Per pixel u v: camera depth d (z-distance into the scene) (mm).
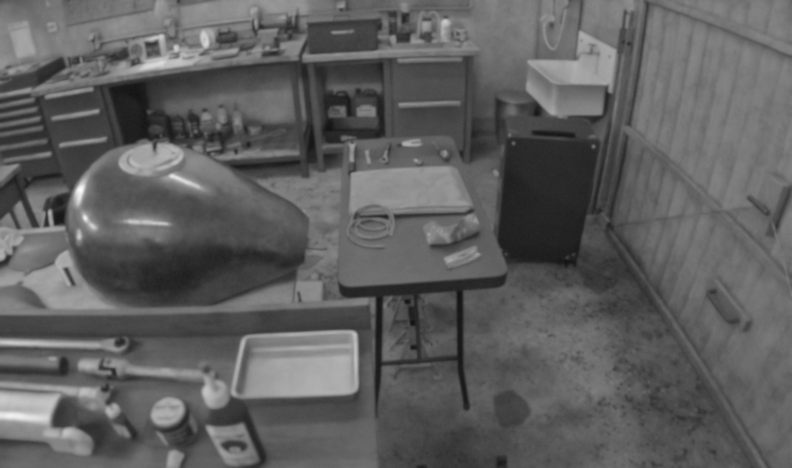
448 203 1645
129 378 862
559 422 1755
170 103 3692
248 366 900
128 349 920
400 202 1651
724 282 1747
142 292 1065
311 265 2618
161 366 895
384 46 3214
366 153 2028
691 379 1869
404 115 3352
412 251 1456
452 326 2221
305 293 2281
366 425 797
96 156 3174
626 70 2326
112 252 1001
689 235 1992
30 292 1194
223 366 903
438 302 2360
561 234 2420
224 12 3362
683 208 2029
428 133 3441
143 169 1069
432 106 3299
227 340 963
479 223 1578
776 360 1422
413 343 1949
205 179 1150
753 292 1553
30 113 3098
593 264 2580
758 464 1421
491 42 3690
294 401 824
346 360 919
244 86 3696
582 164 2201
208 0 3296
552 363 2011
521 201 2347
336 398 826
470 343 2129
